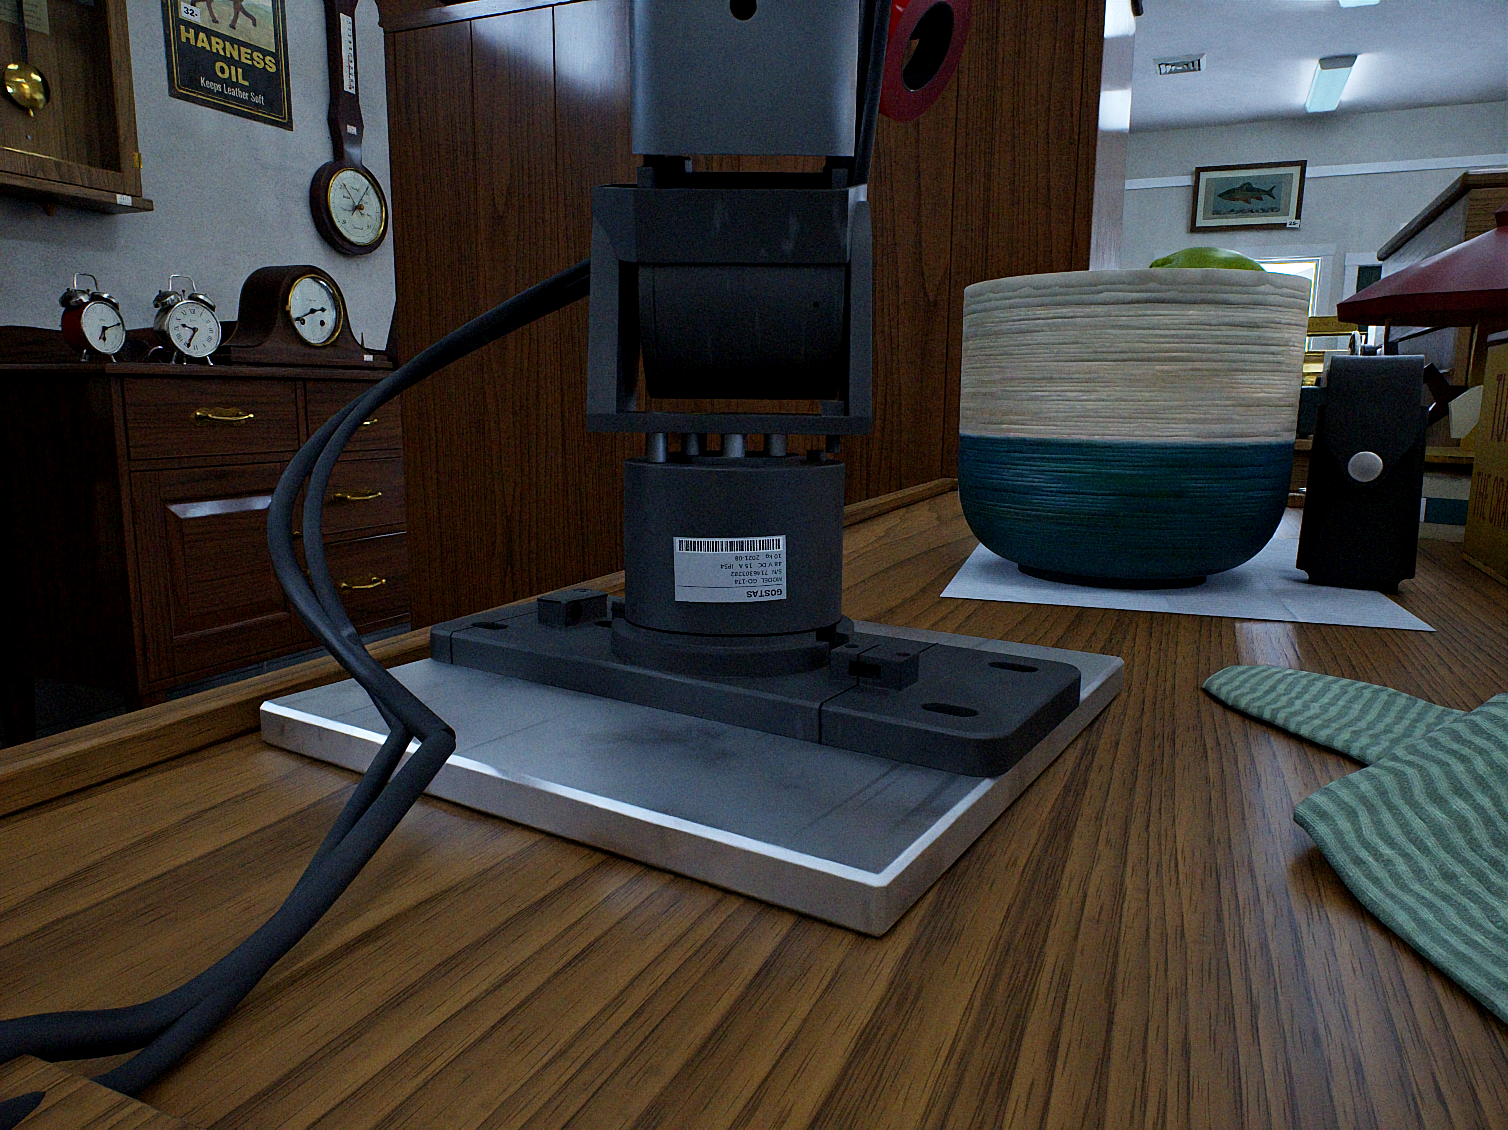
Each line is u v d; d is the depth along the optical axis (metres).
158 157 2.399
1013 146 1.084
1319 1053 0.152
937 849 0.200
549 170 1.317
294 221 2.762
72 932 0.182
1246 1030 0.158
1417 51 7.174
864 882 0.181
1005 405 0.506
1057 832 0.229
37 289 2.177
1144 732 0.298
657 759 0.236
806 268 0.270
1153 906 0.196
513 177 1.341
